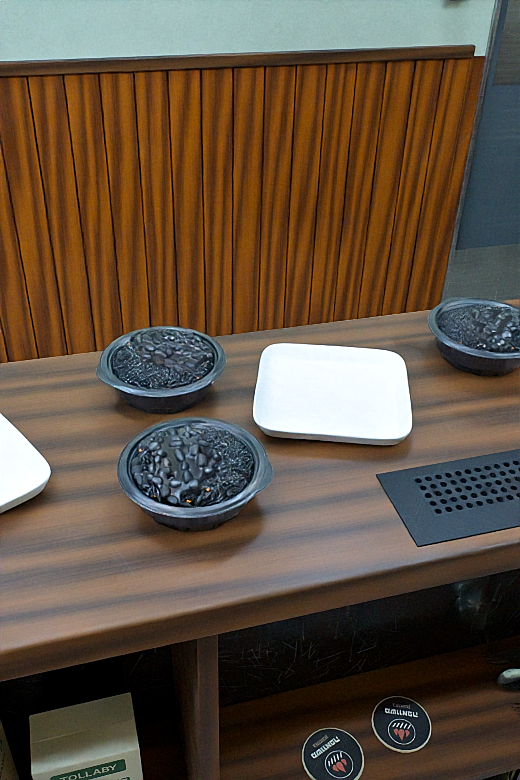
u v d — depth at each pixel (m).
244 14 2.124
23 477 0.827
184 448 0.798
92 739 0.957
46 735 0.960
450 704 1.245
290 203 2.482
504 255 2.892
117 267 2.447
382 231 2.636
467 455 0.889
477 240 2.819
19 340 2.497
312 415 0.929
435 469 0.855
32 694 1.084
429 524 0.785
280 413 0.931
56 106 2.117
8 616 0.690
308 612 0.750
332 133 2.382
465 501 0.809
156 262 2.470
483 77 2.412
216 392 0.976
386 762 1.164
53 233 2.322
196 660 0.787
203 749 0.880
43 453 0.871
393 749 1.179
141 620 0.692
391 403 0.953
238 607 0.715
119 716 0.983
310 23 2.186
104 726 0.973
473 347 0.995
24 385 0.977
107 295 2.491
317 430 0.906
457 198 2.657
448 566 0.770
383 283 2.763
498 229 2.817
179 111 2.216
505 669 1.301
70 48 2.054
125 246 2.410
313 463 0.870
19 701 1.085
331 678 1.274
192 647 0.808
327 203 2.517
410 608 1.219
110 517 0.793
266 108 2.280
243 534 0.779
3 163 2.166
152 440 0.808
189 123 2.244
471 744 1.191
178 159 2.296
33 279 2.389
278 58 2.194
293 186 2.449
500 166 2.665
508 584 1.257
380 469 0.865
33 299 2.427
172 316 2.602
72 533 0.774
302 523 0.794
